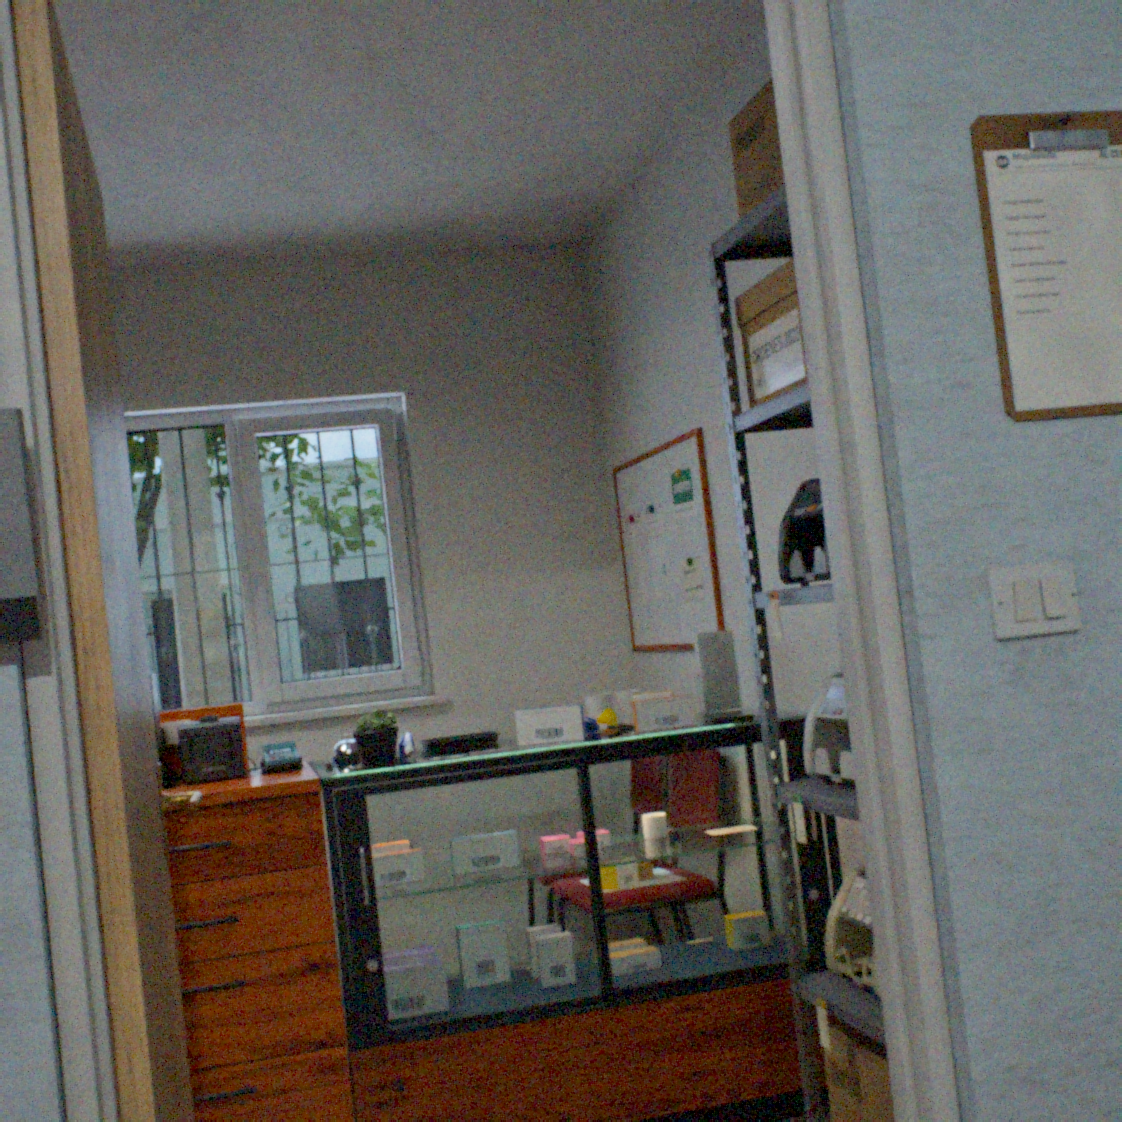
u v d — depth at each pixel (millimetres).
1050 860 1693
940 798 1670
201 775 3565
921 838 1701
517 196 4866
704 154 4168
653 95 4058
